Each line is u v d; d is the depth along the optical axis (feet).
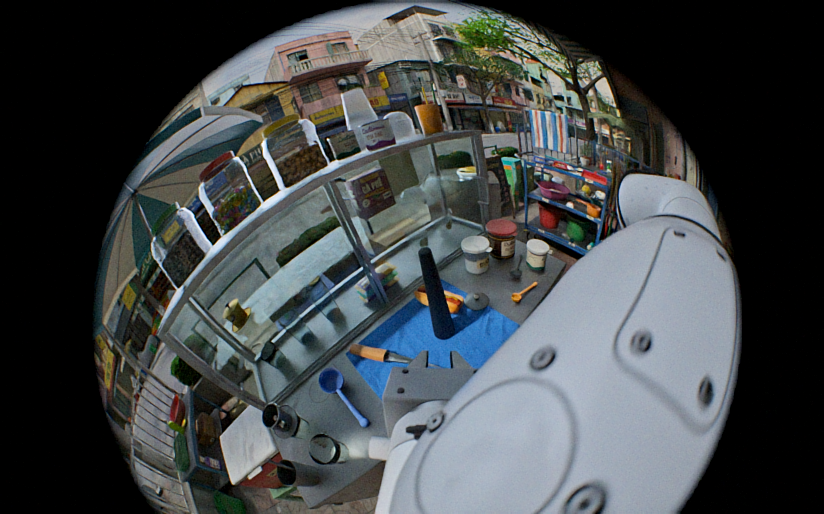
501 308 2.018
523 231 7.251
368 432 1.583
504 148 9.096
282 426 1.281
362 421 1.586
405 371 0.657
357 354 2.000
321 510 3.115
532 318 0.171
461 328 1.985
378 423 1.617
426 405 0.527
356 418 1.677
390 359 1.891
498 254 2.376
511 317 1.930
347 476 1.364
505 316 1.947
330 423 1.686
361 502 3.223
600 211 4.292
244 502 3.059
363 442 1.535
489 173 5.294
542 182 5.322
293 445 1.592
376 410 1.691
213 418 4.548
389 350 2.022
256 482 1.932
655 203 0.232
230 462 1.817
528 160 9.464
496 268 2.363
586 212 4.406
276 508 3.076
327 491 1.287
